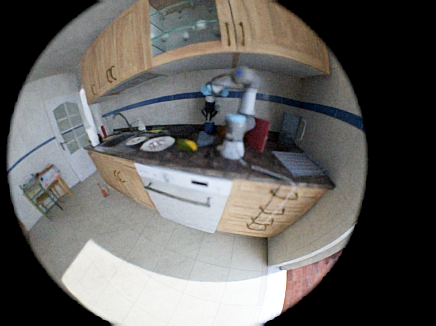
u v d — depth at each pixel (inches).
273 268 16.98
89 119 69.94
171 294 15.97
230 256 25.86
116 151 27.43
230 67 21.84
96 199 51.27
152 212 45.79
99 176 73.45
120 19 10.48
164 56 17.14
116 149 28.55
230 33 10.34
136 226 38.78
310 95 13.46
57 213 34.60
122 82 25.02
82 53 27.06
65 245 20.44
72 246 21.97
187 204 25.21
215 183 17.53
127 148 28.73
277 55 9.42
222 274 20.81
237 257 24.94
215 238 33.07
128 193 44.05
